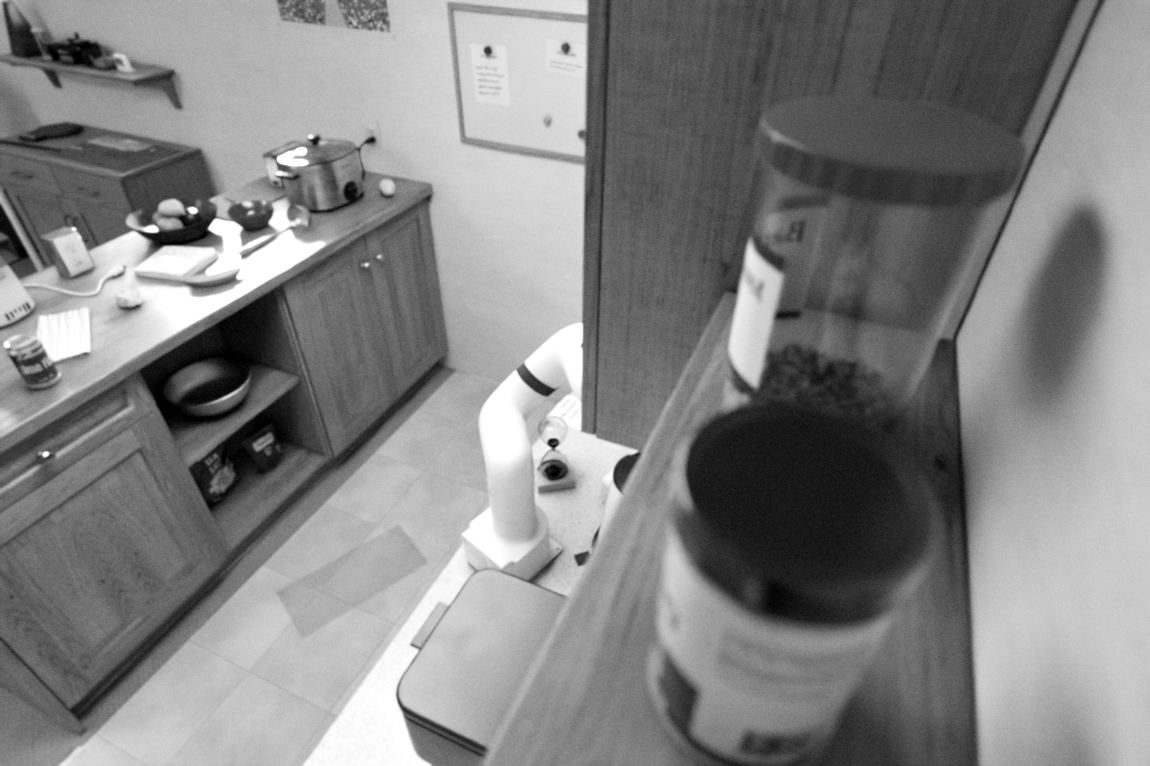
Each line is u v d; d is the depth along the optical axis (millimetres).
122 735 1798
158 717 1838
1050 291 337
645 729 274
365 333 2507
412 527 2395
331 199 2335
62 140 3043
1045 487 278
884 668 298
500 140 2366
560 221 2469
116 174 2716
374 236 2403
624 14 486
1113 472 226
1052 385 301
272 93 2677
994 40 408
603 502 1318
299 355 2231
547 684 289
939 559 347
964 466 406
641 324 638
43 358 1493
